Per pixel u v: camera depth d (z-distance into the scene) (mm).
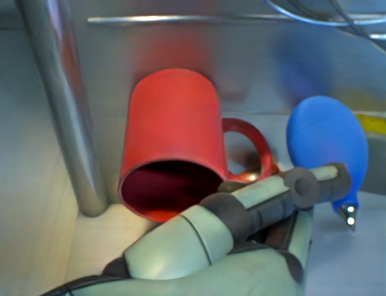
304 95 305
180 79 284
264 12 253
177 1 253
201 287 118
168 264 121
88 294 114
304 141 267
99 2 259
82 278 122
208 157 240
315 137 260
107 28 275
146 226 433
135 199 293
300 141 270
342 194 152
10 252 481
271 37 267
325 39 264
